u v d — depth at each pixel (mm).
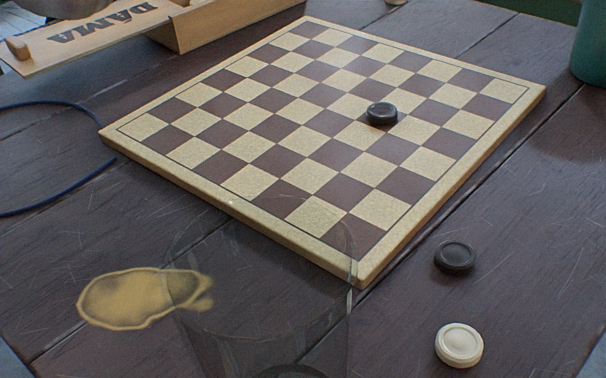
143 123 532
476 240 415
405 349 350
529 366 337
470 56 619
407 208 427
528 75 583
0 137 548
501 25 675
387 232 409
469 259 390
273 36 654
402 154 476
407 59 597
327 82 570
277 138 503
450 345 341
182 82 609
